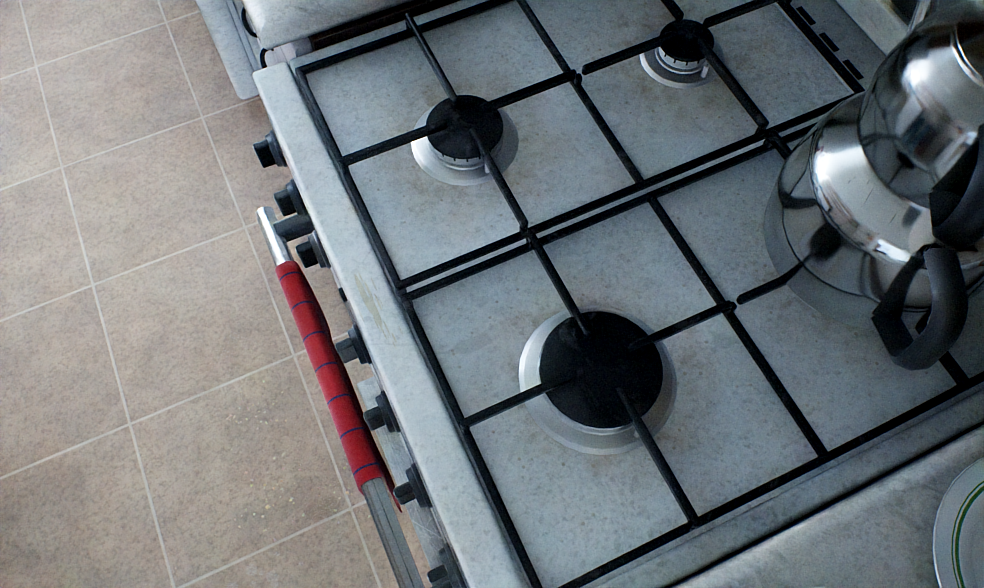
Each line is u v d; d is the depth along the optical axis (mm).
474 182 733
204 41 1946
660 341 658
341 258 691
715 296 656
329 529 1418
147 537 1417
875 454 607
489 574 572
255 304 1622
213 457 1481
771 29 813
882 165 504
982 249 519
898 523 543
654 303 675
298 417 1512
